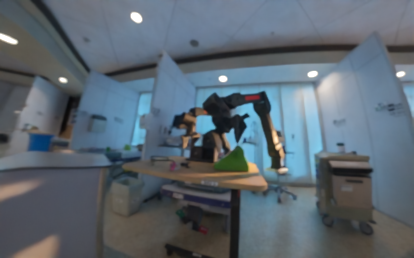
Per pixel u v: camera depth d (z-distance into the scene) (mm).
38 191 306
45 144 1877
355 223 1103
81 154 655
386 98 1261
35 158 386
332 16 1747
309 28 2065
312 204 1690
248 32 2321
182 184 1133
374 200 1327
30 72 3551
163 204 1624
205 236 1082
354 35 1999
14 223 264
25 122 2638
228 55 2828
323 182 1237
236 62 2774
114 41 2565
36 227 289
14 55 1986
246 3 1767
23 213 275
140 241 918
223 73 2970
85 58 3103
